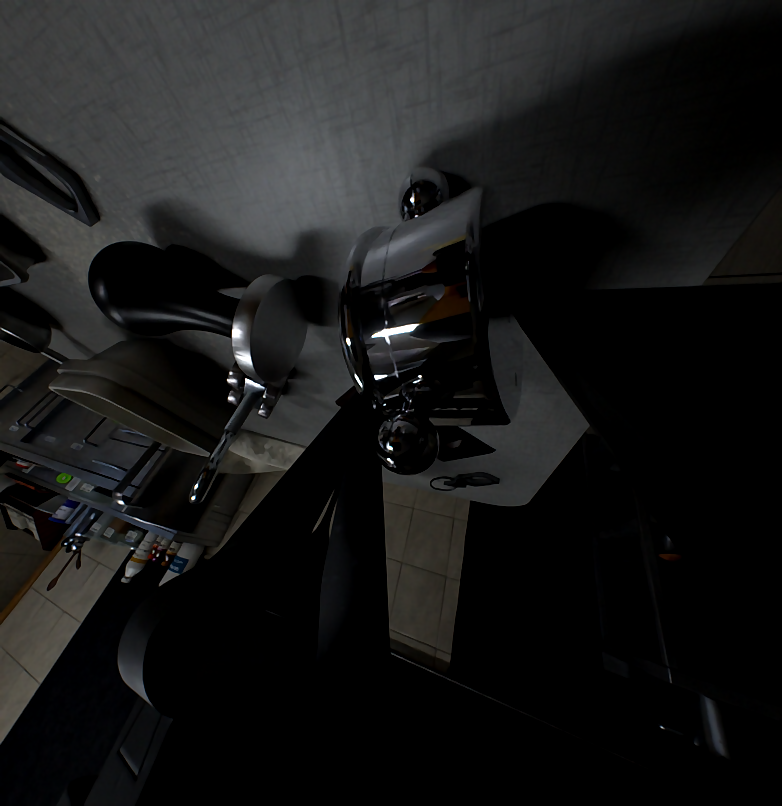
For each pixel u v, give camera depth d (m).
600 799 0.779
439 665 1.033
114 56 0.082
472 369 0.057
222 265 0.140
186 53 0.077
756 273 0.649
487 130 0.073
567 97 0.065
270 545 0.054
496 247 0.066
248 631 1.235
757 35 0.053
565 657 0.960
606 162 0.072
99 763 1.102
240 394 0.218
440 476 0.329
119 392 0.192
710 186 0.071
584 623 0.995
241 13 0.068
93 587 1.573
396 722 0.963
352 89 0.074
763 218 0.569
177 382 0.231
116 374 0.190
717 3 0.051
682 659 0.892
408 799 0.863
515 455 0.229
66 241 0.157
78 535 1.466
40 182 0.124
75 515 1.580
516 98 0.067
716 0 0.051
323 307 0.145
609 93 0.063
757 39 0.053
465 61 0.065
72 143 0.107
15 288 0.222
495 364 0.060
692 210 0.076
